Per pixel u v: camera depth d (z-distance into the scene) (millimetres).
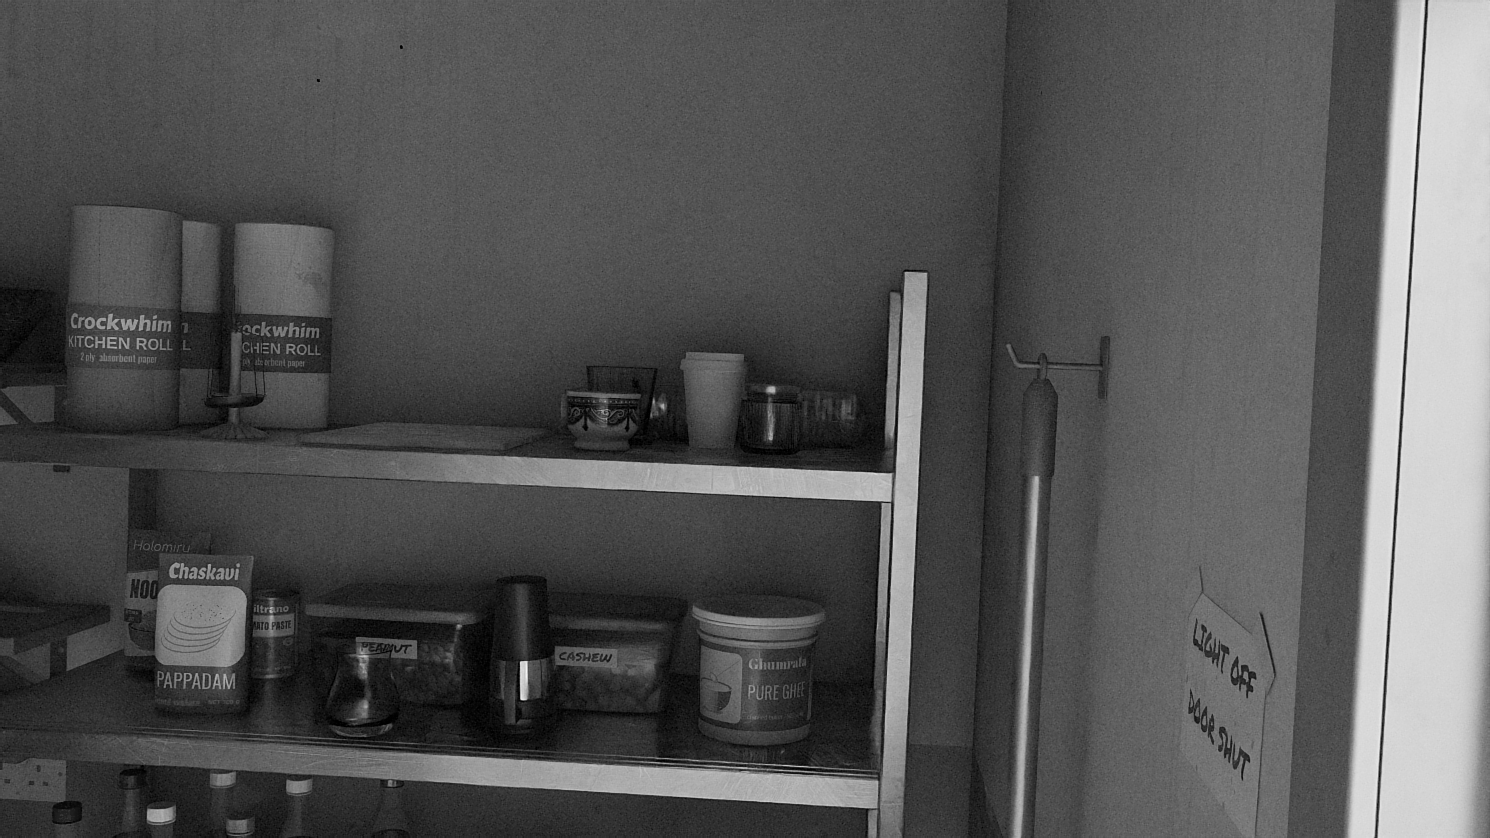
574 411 1652
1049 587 1358
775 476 1527
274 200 2049
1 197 2078
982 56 1968
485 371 2038
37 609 2031
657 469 1536
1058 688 1279
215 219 2057
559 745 1616
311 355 1851
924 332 1509
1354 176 544
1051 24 1510
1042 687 1375
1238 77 765
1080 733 1158
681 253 2010
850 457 1720
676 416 1884
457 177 2028
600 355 2025
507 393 2037
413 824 2075
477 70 2020
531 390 2034
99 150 2065
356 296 2046
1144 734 925
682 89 2000
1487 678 518
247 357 1829
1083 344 1224
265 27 2039
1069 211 1333
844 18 1979
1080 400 1227
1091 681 1120
